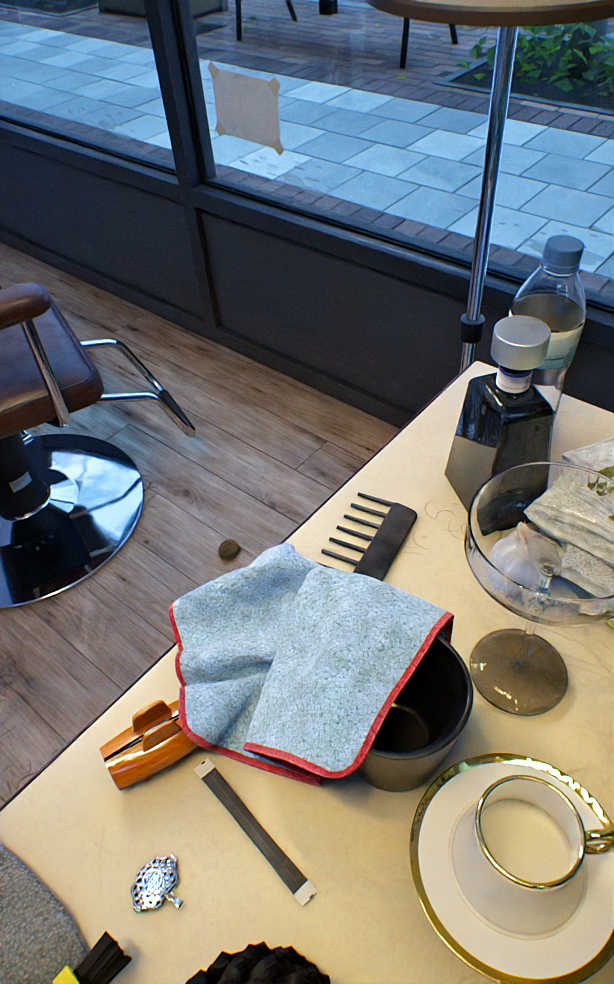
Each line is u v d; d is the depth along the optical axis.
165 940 0.405
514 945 0.379
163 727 0.450
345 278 1.740
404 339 1.731
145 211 2.116
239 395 2.052
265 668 0.511
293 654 0.471
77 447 1.898
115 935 0.408
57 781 0.474
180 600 0.557
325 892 0.418
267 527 1.686
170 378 2.130
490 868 0.365
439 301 1.592
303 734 0.409
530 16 0.669
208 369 2.152
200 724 0.456
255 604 0.557
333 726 0.401
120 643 1.479
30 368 1.355
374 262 1.622
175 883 0.423
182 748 0.464
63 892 0.426
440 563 0.586
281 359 2.074
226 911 0.414
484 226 0.982
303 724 0.413
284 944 0.401
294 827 0.445
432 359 1.710
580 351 1.432
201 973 0.361
